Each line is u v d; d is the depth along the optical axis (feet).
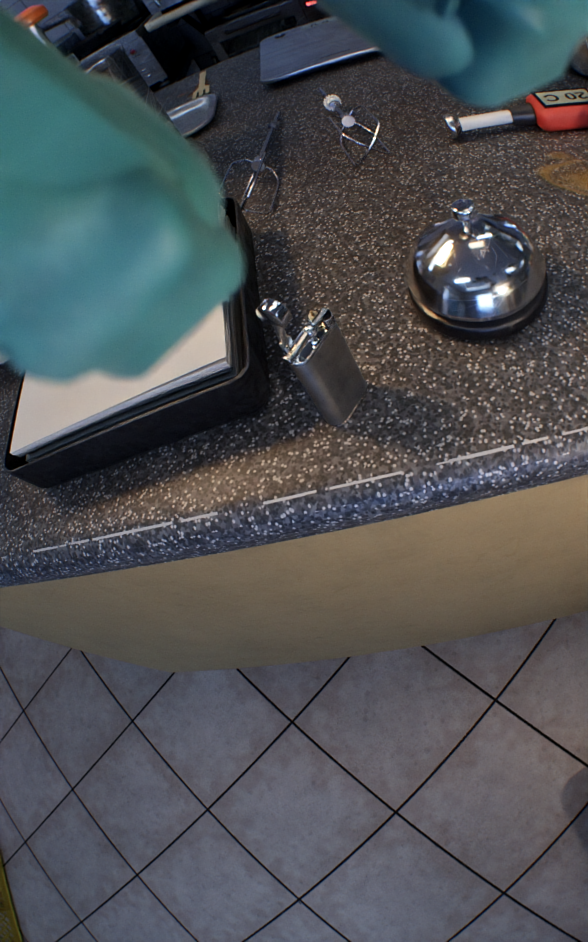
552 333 0.864
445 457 0.848
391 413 0.921
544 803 2.618
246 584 1.537
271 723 3.564
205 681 3.898
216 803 3.406
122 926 3.073
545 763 2.746
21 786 4.030
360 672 3.508
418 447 0.873
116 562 1.073
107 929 3.087
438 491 0.861
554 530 1.318
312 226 1.238
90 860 3.466
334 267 1.139
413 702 3.277
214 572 1.429
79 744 4.029
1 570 1.165
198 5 4.177
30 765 4.102
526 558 1.513
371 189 1.228
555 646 3.069
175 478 1.041
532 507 1.166
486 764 2.898
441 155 1.202
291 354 0.762
